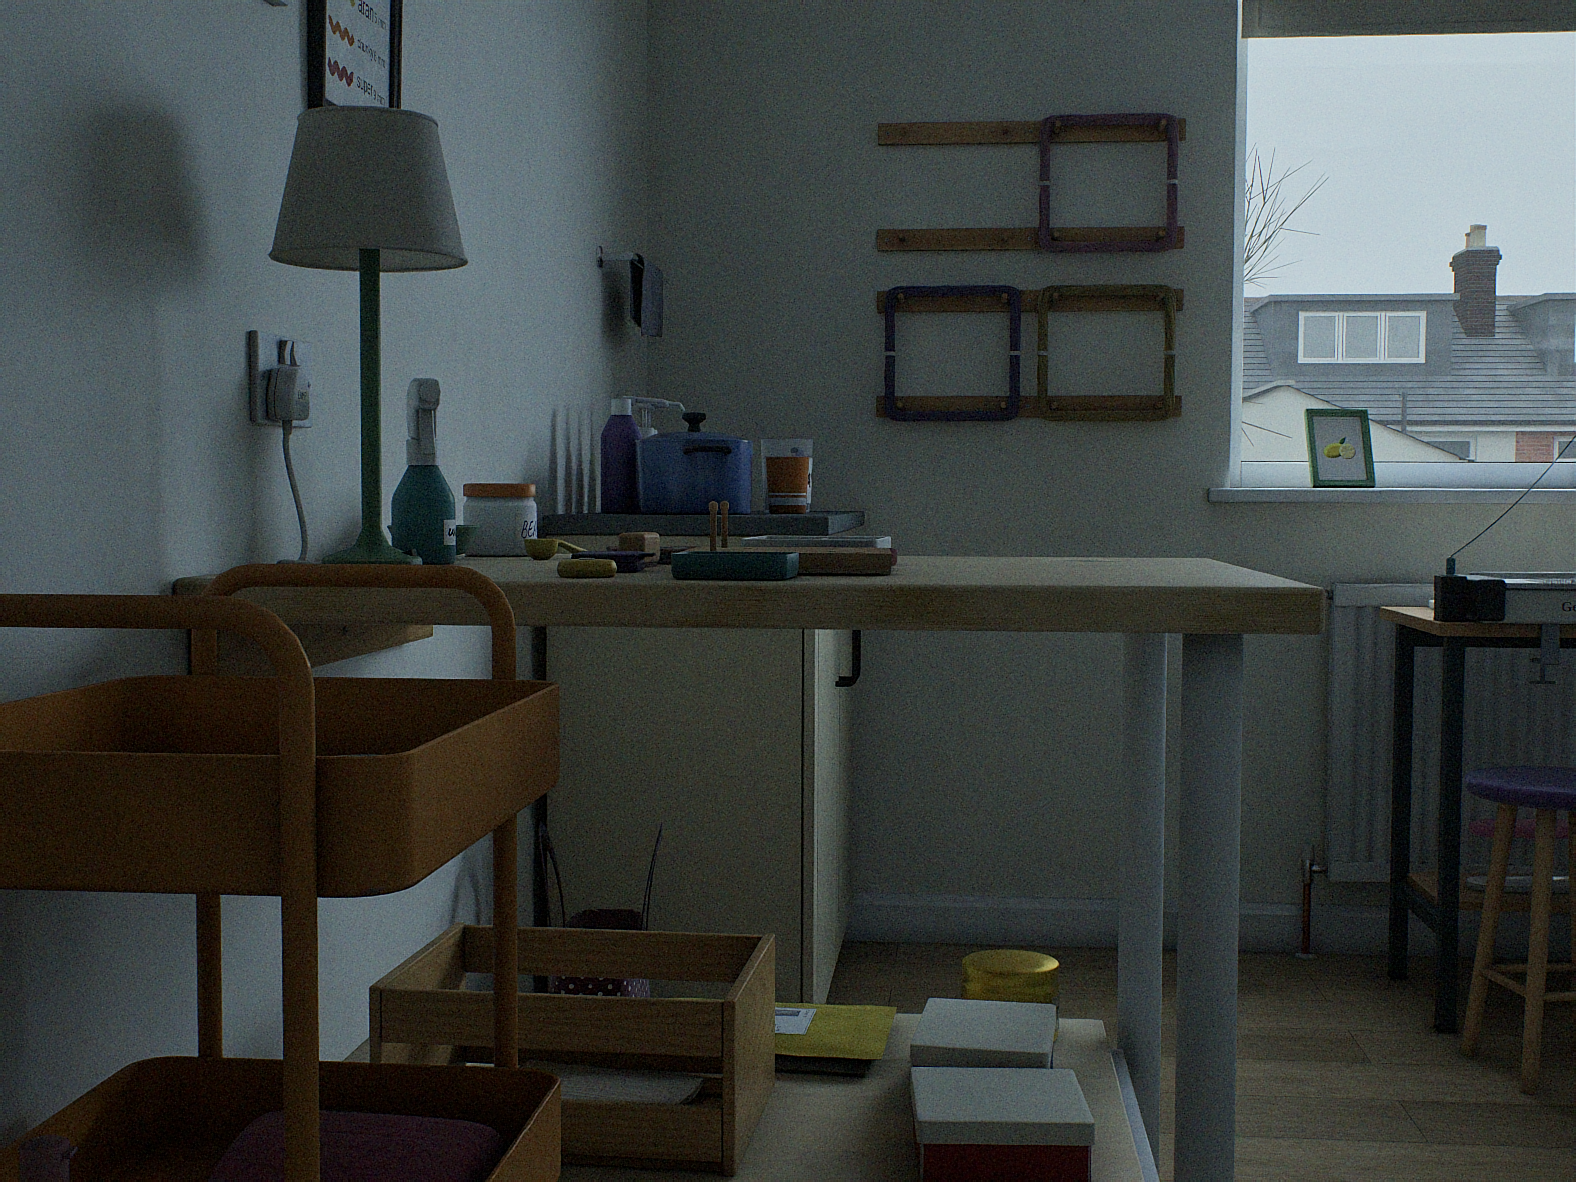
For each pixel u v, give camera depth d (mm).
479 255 2536
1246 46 3878
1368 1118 2785
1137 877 2109
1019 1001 2038
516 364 2750
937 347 3815
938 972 3629
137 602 947
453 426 2415
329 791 961
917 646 3853
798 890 2836
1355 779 3714
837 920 3374
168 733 1389
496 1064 1386
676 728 2840
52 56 1350
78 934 1402
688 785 2843
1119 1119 1816
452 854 1059
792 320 3841
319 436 1915
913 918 3869
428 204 1602
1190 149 3744
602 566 1580
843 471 3848
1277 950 3800
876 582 1523
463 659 2474
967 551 3832
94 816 974
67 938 1385
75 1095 1400
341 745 1377
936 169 3795
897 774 3872
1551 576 3245
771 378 3852
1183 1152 1548
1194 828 1528
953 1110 1650
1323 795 3790
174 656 1568
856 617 1505
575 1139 1675
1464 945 3764
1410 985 3546
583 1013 1668
